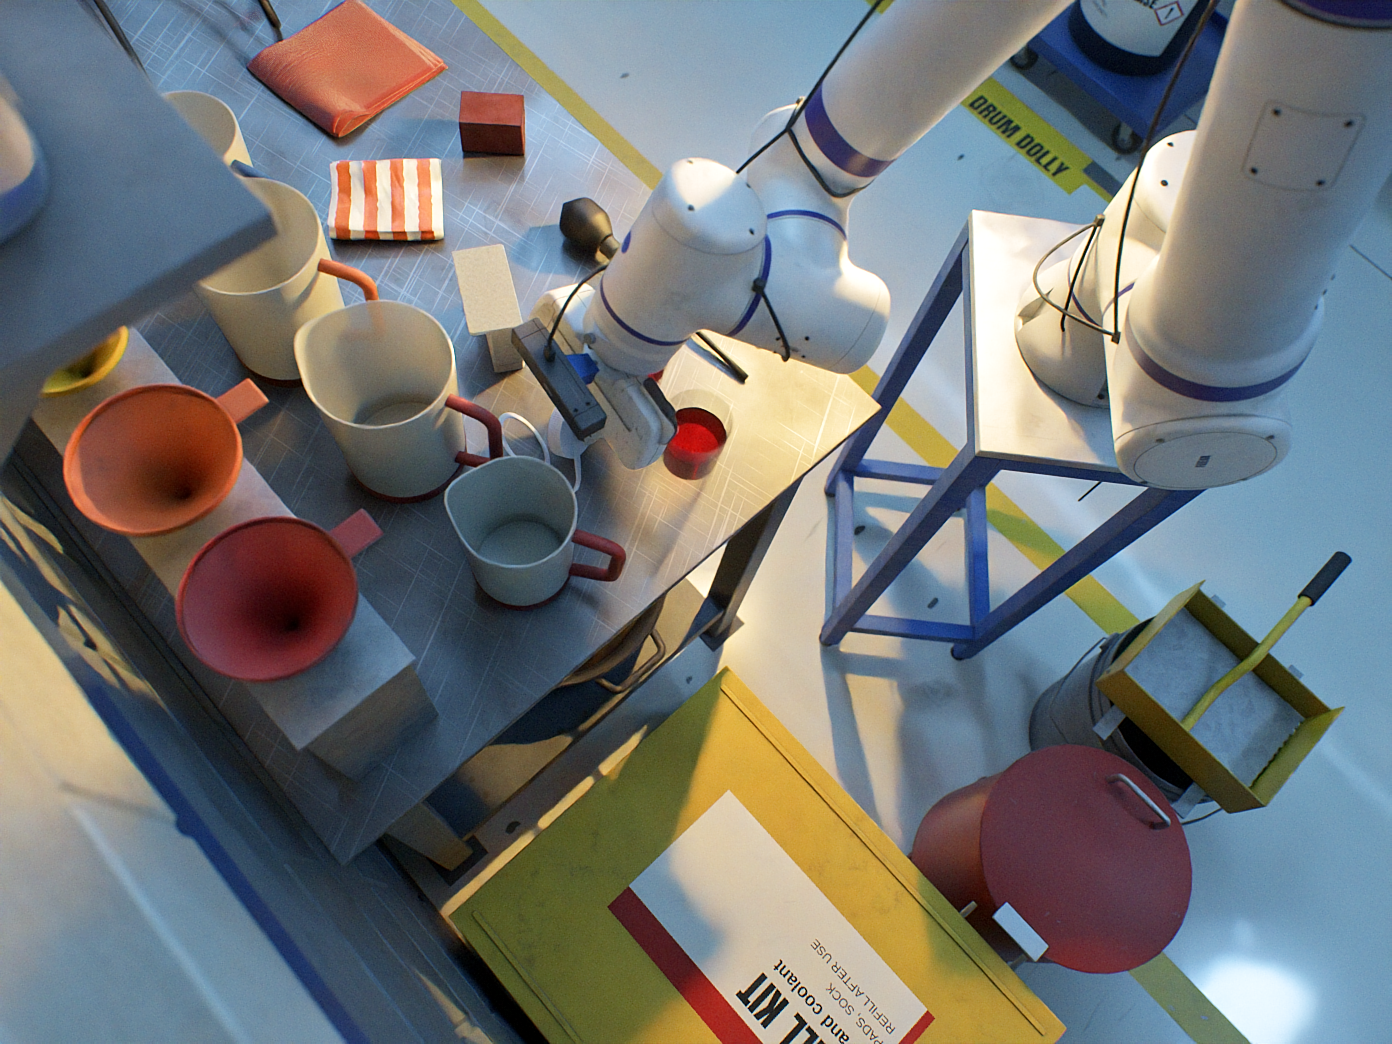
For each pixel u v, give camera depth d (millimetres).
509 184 1276
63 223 485
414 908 1487
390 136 1286
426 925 1464
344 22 1338
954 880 1653
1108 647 1747
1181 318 886
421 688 916
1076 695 1805
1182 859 1540
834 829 1547
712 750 1573
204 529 855
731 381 1202
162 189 497
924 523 1438
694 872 1505
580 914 1469
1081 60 2524
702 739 1578
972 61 820
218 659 764
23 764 483
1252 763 1626
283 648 803
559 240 1252
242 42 1318
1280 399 968
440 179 1265
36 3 532
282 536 807
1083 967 1471
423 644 1052
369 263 1214
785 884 1511
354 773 966
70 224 485
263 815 949
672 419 1006
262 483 874
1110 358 1071
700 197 856
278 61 1289
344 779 996
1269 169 700
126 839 537
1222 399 932
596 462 1147
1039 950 1471
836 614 1904
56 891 409
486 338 1192
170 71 1290
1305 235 744
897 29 836
